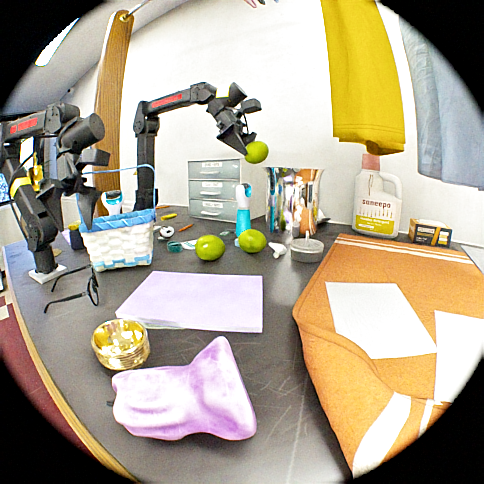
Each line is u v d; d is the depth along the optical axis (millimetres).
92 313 342
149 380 156
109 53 737
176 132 1343
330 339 223
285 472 118
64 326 292
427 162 412
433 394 155
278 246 616
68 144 356
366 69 250
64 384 183
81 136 355
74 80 1986
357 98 282
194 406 141
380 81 258
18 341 1134
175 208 1328
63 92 2221
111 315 345
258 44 946
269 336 316
